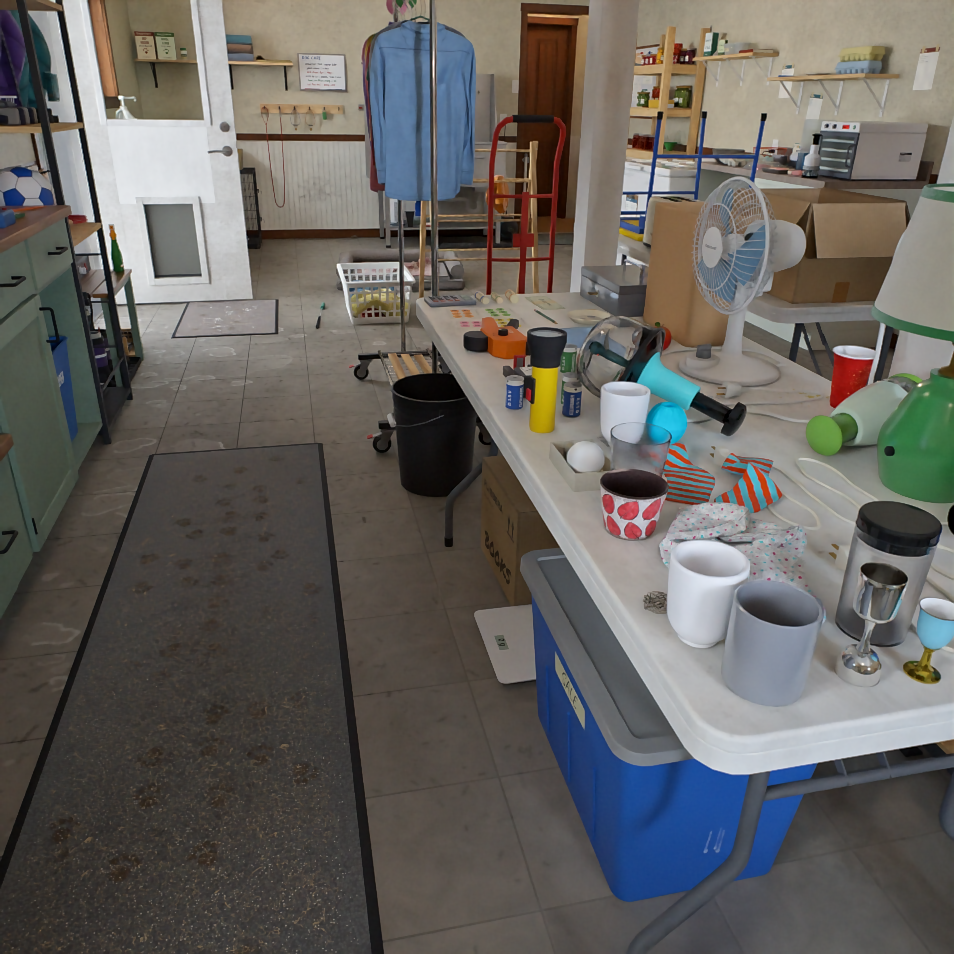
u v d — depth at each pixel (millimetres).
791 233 1579
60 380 2764
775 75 5521
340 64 7305
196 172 5010
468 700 1846
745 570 797
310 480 2878
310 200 7750
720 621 808
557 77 8974
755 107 5784
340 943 1303
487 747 1713
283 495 2766
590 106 2958
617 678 1325
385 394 3751
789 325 4552
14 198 2775
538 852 1476
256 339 4562
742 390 1572
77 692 1838
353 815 1536
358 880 1409
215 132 4944
